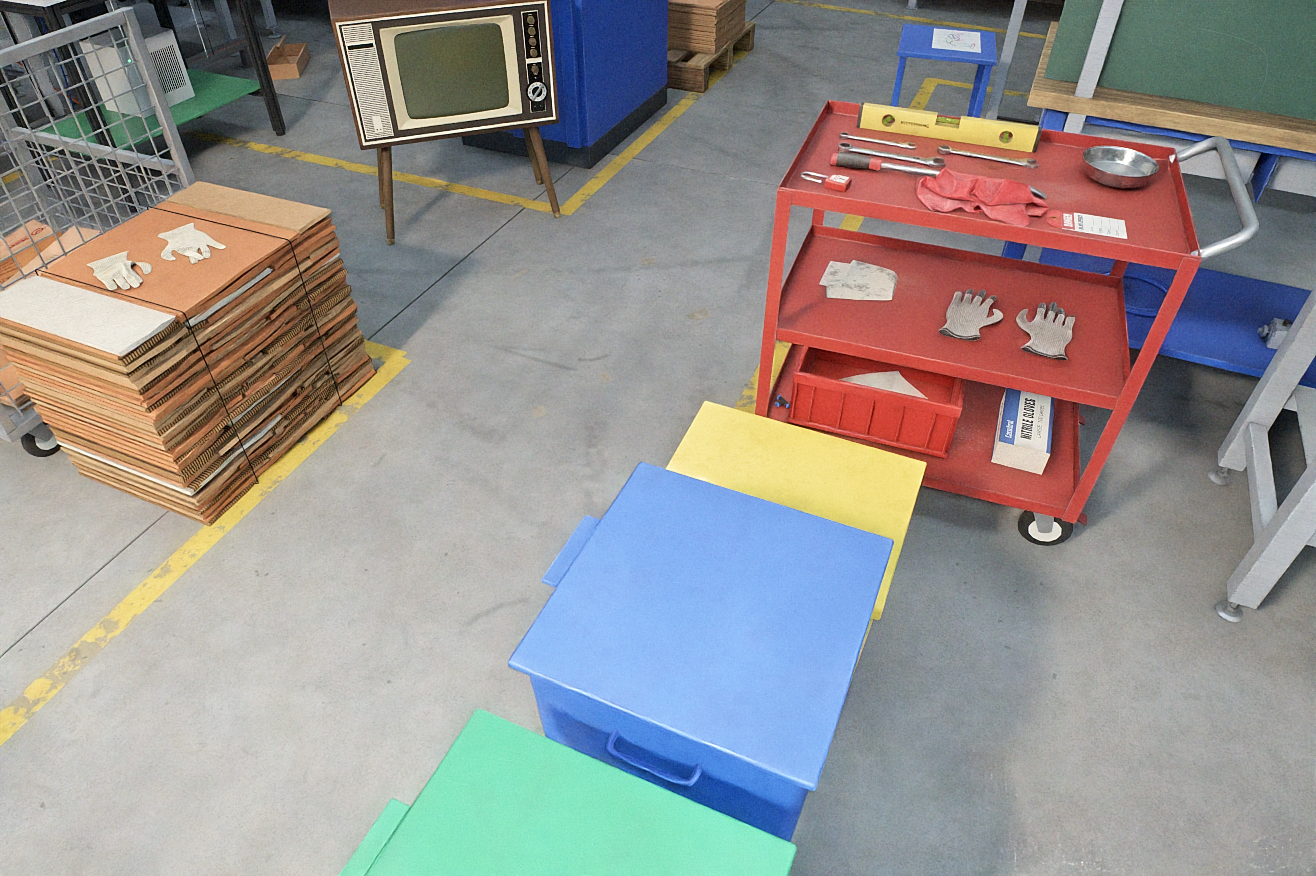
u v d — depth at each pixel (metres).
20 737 1.705
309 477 2.270
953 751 1.682
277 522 2.149
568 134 3.573
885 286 2.053
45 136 2.575
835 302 2.011
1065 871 1.507
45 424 2.286
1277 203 3.441
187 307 1.903
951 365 1.787
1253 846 1.532
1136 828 1.562
